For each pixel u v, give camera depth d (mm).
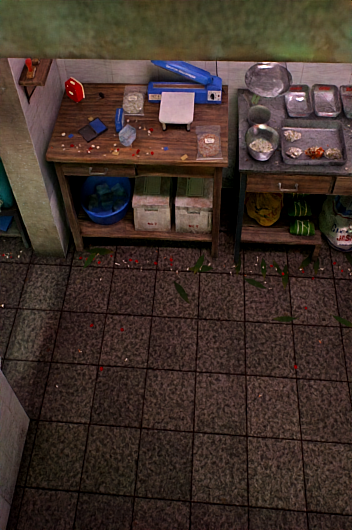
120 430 2589
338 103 2761
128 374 2758
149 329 2908
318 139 2656
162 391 2696
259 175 2583
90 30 121
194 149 2624
